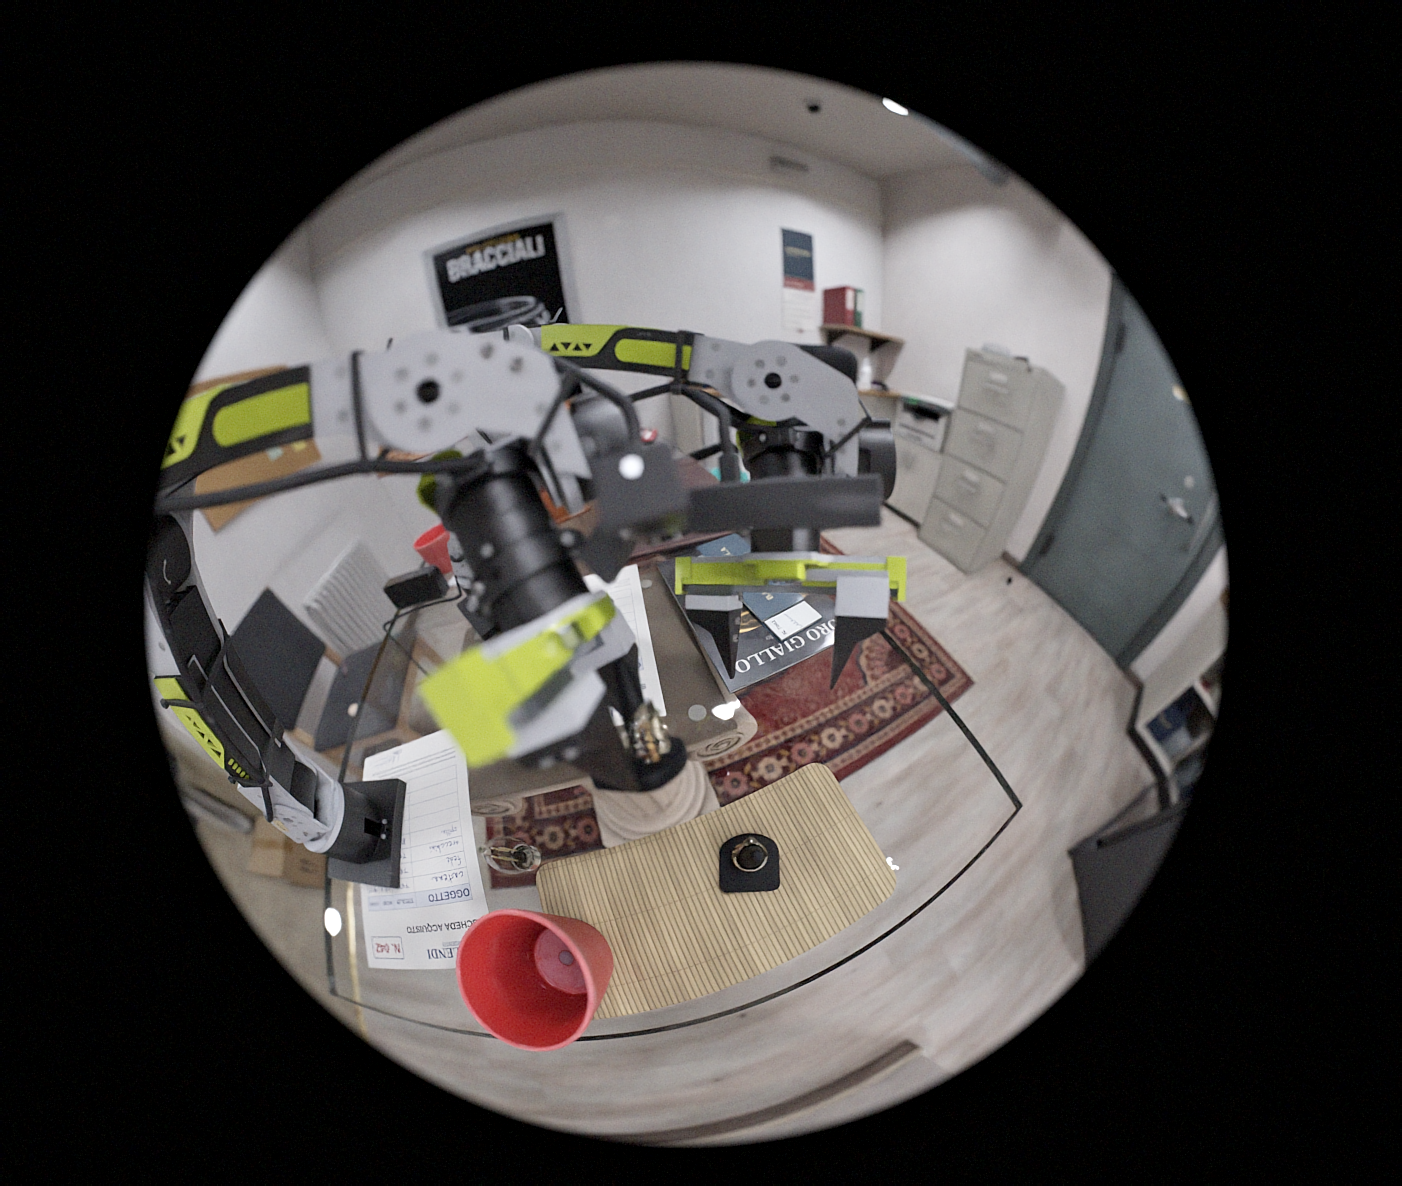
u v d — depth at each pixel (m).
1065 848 0.419
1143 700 0.523
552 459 0.136
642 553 0.572
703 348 0.166
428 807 0.255
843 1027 0.301
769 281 1.458
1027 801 0.619
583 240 1.026
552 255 1.034
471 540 0.134
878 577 0.193
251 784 0.072
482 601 0.138
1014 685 0.973
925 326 1.449
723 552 0.514
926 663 1.152
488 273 0.973
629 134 0.526
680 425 1.893
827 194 0.941
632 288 1.329
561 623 0.140
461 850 0.224
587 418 0.147
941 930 0.439
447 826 0.242
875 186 0.846
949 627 1.280
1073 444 0.857
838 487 0.133
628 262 1.202
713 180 0.866
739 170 0.806
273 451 0.552
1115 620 0.818
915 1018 0.249
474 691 0.079
